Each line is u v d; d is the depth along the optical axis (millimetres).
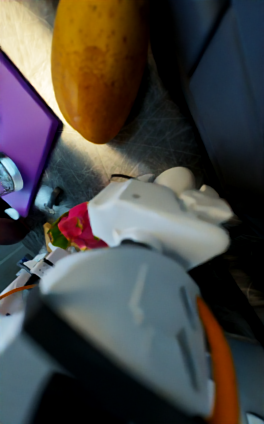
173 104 87
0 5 88
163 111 92
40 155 154
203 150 97
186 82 68
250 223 83
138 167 127
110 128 78
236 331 96
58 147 149
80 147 138
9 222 316
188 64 55
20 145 157
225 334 99
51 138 139
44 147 145
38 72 107
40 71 106
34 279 192
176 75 71
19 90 113
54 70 64
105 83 59
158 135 103
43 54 97
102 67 55
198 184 114
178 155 106
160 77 81
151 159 117
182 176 89
